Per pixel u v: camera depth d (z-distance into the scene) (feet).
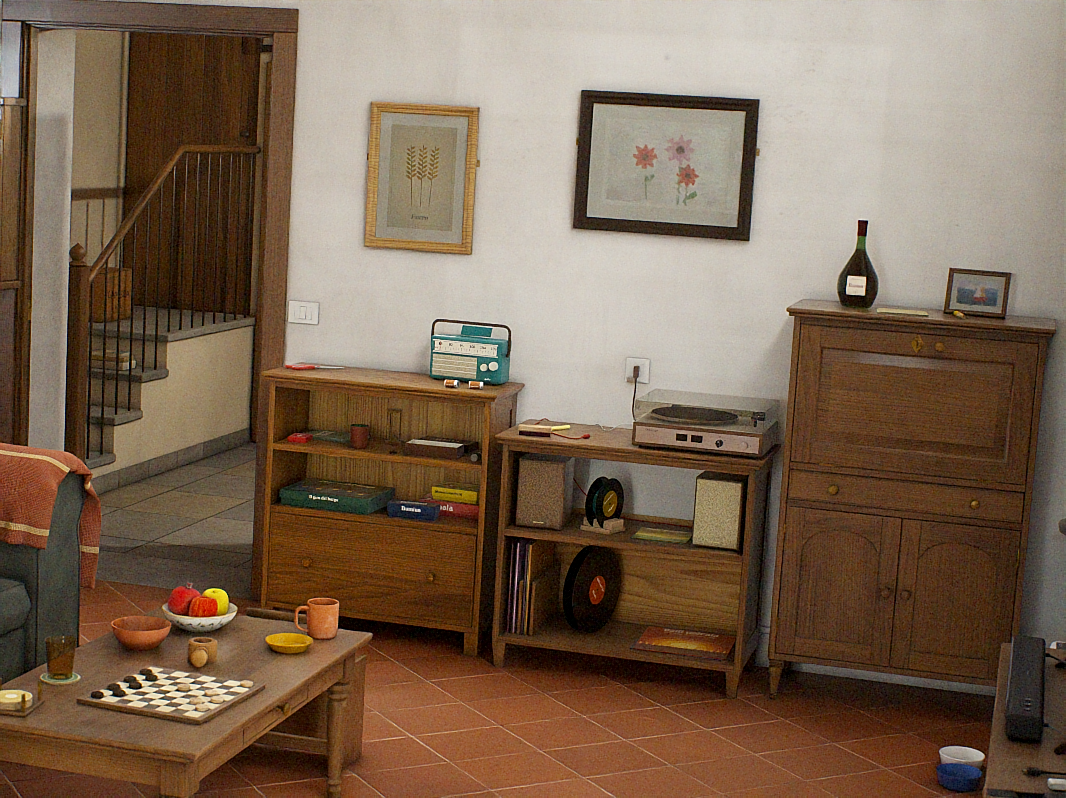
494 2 21.879
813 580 20.334
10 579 17.962
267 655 15.878
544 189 21.983
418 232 22.420
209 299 34.959
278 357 23.042
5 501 17.921
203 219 34.804
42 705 14.184
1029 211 20.593
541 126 21.905
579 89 21.738
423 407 22.580
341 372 22.211
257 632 16.567
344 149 22.565
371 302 22.702
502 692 20.307
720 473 20.838
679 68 21.409
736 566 21.692
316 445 21.988
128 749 13.496
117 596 23.312
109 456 29.543
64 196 25.007
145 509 28.491
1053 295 20.630
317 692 15.969
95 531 18.870
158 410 31.159
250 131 34.362
